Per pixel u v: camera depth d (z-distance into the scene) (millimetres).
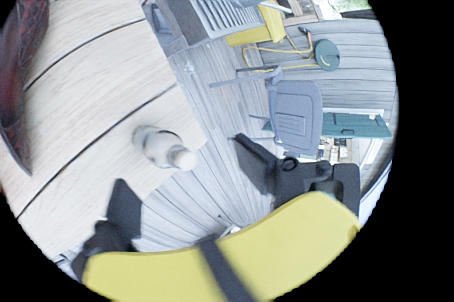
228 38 1180
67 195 103
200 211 1073
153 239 764
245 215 1709
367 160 594
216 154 1155
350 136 652
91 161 137
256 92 1573
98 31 135
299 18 952
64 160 111
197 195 1042
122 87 165
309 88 488
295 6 903
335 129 896
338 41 691
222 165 1213
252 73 1512
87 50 130
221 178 1217
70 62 116
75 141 125
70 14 99
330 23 656
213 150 1130
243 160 83
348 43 575
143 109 184
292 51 1166
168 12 410
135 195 86
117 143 161
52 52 95
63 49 106
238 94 1325
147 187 185
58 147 107
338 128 872
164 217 845
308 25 916
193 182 1011
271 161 56
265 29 862
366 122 546
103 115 150
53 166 98
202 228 1106
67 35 105
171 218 883
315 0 1642
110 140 155
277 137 884
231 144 1277
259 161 61
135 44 171
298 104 570
